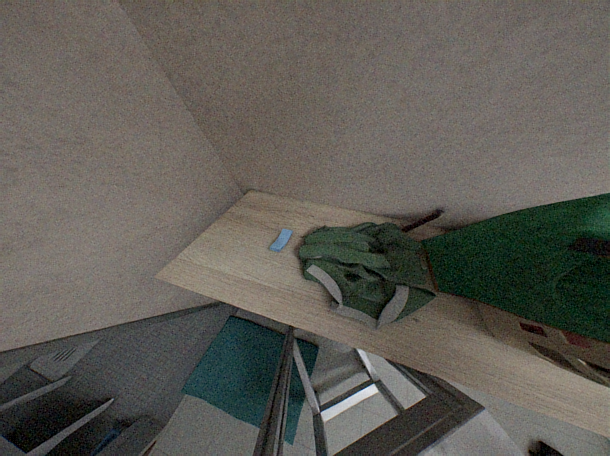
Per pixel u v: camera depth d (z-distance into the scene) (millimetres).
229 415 633
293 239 315
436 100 153
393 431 187
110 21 151
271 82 178
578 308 125
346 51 139
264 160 306
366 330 213
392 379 715
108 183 194
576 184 189
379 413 645
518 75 125
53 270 181
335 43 137
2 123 124
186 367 724
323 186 331
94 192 186
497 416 647
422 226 347
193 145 275
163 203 267
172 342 786
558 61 114
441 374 184
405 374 286
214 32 152
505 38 112
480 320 224
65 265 188
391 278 226
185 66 187
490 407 663
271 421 263
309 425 621
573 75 118
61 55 135
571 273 146
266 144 266
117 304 262
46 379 689
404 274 233
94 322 241
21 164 138
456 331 214
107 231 212
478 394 688
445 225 340
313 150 251
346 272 263
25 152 138
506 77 128
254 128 243
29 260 162
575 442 606
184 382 691
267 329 824
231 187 416
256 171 347
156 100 205
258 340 796
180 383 689
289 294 242
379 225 323
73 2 131
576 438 613
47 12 124
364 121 189
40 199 154
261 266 273
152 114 207
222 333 804
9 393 659
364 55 138
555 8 97
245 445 586
